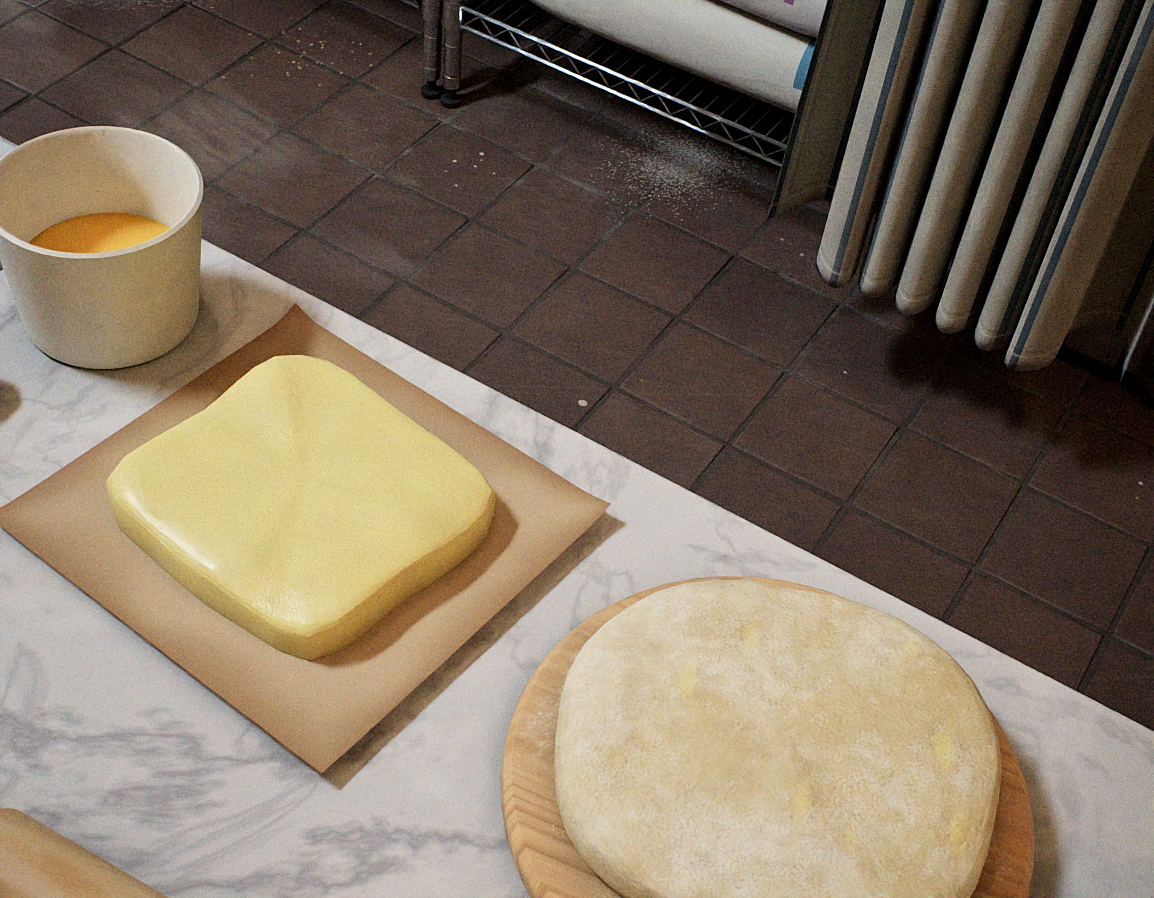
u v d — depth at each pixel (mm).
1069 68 1591
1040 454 1941
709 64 2064
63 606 542
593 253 2119
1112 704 1689
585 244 2131
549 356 1975
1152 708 1690
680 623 513
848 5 1737
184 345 634
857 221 1769
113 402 609
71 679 522
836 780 481
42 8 2387
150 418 601
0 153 706
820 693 501
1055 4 1505
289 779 505
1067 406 2003
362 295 2017
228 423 576
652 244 2143
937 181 1694
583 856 471
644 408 1926
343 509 552
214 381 617
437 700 531
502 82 2373
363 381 624
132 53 2330
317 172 2180
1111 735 548
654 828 464
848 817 473
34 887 430
